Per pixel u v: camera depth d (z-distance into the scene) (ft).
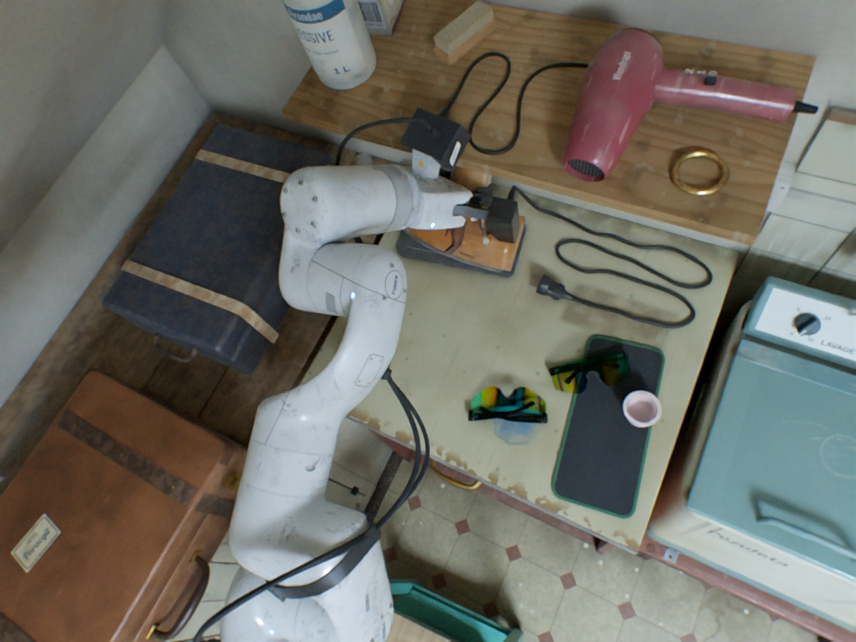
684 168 2.190
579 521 3.102
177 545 3.108
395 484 6.179
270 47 3.860
